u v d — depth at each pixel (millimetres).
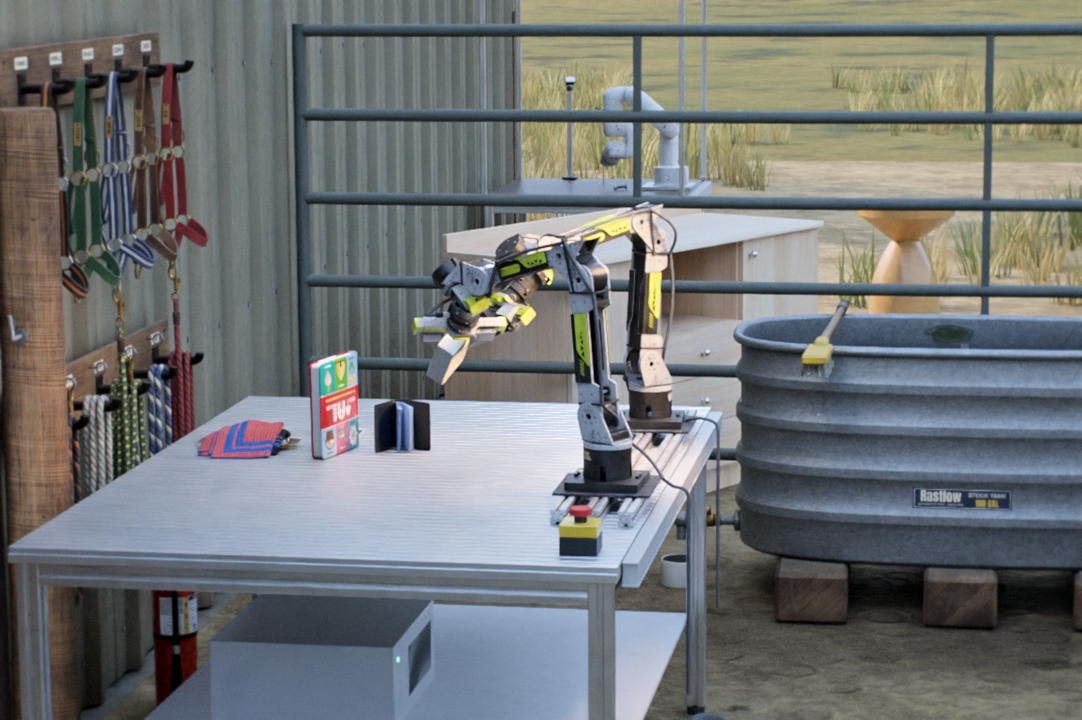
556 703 5384
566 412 5953
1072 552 6836
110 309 6285
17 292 5324
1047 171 19835
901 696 6224
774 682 6349
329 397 5431
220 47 7119
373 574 4566
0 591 5484
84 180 5690
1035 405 6782
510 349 7965
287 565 4590
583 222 8614
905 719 6042
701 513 6004
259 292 7535
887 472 6866
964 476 6831
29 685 4727
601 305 4950
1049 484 6805
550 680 5551
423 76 9825
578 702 5390
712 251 8576
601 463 4947
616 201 7645
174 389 6428
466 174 10774
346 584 4598
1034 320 7350
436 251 10157
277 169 7770
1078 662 6502
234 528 4808
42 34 5786
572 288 4945
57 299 5366
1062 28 7361
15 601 5444
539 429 5750
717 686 6318
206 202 7068
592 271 4931
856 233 15833
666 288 7662
